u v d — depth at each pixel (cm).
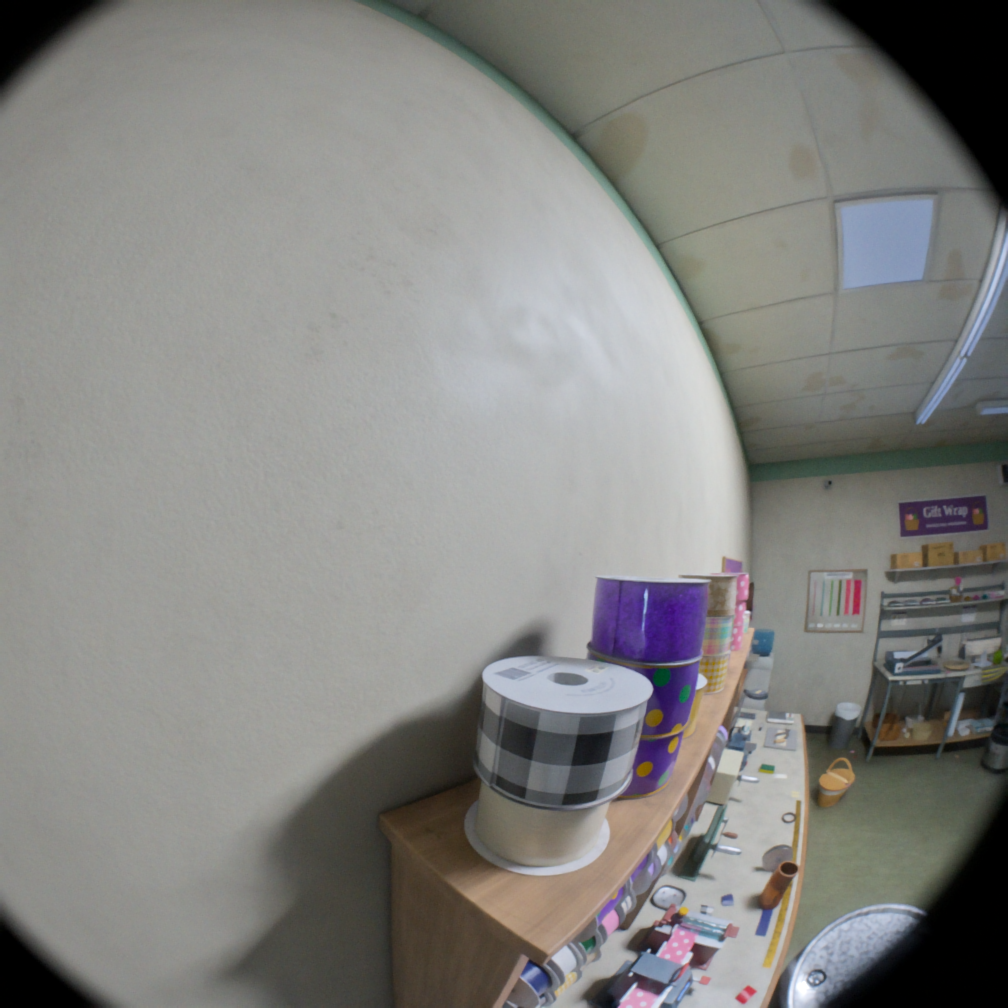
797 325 114.4
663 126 52.5
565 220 46.7
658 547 57.8
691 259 105.3
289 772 16.5
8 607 7.0
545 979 14.4
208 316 15.3
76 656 9.6
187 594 14.5
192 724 13.4
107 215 9.2
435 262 26.9
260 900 11.9
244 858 12.6
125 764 9.9
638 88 42.1
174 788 11.5
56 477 9.8
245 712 15.6
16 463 7.9
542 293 37.9
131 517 12.8
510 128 40.7
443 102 29.6
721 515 119.0
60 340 9.2
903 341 74.1
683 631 23.0
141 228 11.2
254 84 12.9
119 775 9.4
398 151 24.4
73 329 9.7
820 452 250.6
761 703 242.2
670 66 30.3
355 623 20.9
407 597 23.6
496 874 13.7
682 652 22.8
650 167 70.1
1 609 6.6
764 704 239.7
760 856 45.7
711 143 51.0
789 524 287.1
